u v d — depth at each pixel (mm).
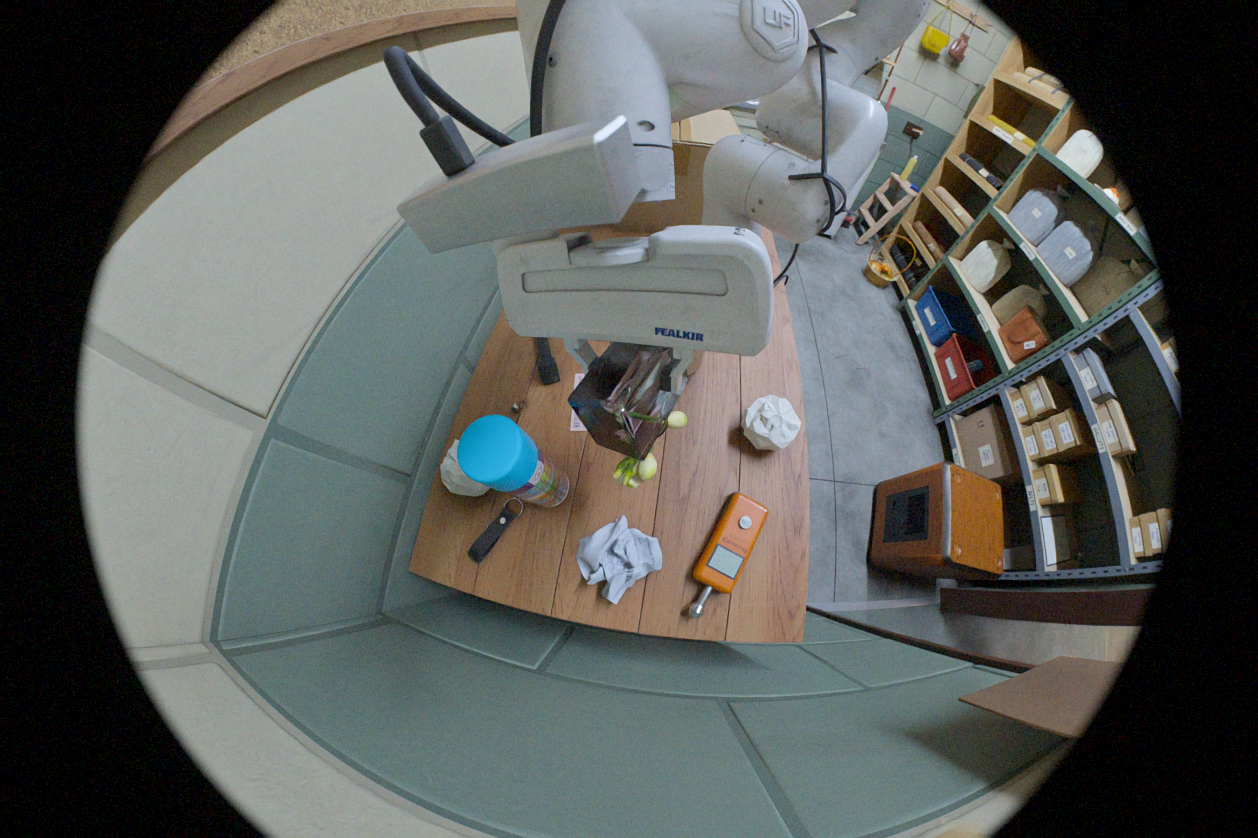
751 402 465
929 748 119
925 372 1510
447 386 436
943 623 932
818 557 1122
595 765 148
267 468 169
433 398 404
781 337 519
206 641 90
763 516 369
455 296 410
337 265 207
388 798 73
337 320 225
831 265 1888
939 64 764
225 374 125
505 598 353
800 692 272
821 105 188
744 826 92
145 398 68
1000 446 924
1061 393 679
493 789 106
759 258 127
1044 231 606
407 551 366
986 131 777
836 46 154
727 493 409
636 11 64
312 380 209
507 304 209
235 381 134
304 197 149
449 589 474
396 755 105
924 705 185
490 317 523
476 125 80
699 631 336
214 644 93
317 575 216
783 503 400
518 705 208
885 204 1698
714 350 180
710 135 453
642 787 129
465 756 127
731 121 514
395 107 190
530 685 249
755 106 1282
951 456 1279
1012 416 850
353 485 272
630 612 348
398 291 298
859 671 310
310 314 193
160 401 78
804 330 1611
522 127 434
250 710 71
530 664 297
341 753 85
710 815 104
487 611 446
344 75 122
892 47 136
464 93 270
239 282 121
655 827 95
